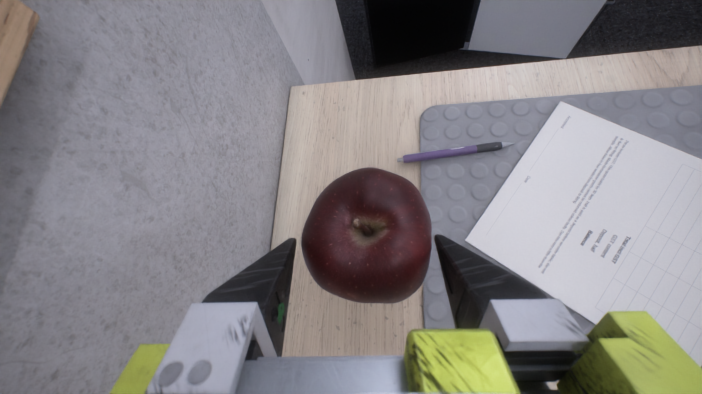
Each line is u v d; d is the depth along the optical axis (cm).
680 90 32.1
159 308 21.0
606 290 27.9
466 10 105.5
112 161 17.8
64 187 15.3
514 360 8.6
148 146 20.2
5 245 13.0
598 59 35.5
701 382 6.6
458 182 34.5
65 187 15.3
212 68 27.0
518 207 31.8
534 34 106.6
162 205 21.4
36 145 14.1
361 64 133.4
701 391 6.5
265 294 11.0
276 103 40.2
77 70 15.9
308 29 59.8
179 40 23.1
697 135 30.5
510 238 31.0
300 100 43.4
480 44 117.9
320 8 68.3
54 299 14.8
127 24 18.8
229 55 29.6
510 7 100.0
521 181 32.5
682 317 26.2
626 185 30.1
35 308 14.0
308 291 35.0
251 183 33.6
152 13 20.6
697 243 27.5
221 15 28.3
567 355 8.5
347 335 32.7
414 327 31.4
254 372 8.0
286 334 34.1
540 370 8.7
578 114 33.2
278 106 40.8
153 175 20.6
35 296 14.0
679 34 106.6
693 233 27.8
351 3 145.3
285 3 48.4
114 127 17.9
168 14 22.0
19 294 13.5
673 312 26.4
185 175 23.6
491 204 32.4
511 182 32.7
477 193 33.6
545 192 31.6
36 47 14.1
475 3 129.5
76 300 15.8
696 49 33.4
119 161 18.2
